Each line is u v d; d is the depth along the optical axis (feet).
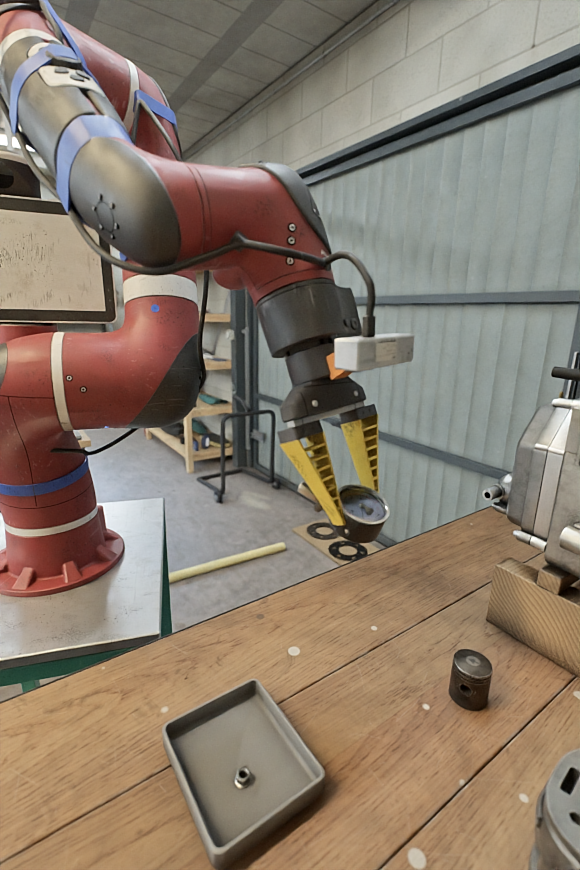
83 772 1.262
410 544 2.577
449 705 1.510
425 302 6.639
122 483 10.833
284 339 1.303
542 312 5.365
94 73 1.784
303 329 1.278
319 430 1.309
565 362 5.226
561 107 4.885
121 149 1.083
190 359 2.010
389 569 2.316
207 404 12.171
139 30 7.340
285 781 1.237
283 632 1.838
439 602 2.056
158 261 1.146
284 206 1.253
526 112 5.208
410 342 1.290
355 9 6.717
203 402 12.431
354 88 7.137
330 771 1.281
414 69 6.173
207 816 1.146
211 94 9.427
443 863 1.071
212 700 1.424
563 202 5.013
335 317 1.315
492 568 2.348
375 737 1.388
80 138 1.112
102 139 1.097
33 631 1.872
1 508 2.140
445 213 6.279
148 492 10.329
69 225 1.955
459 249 6.174
